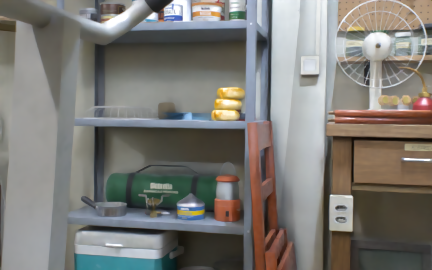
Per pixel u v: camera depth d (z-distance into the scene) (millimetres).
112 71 2461
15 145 537
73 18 568
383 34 1972
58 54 525
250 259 1970
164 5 723
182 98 2389
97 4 2459
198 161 2380
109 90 2467
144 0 720
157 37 2233
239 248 2347
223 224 2017
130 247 2104
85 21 596
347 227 1709
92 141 2492
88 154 2498
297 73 2198
